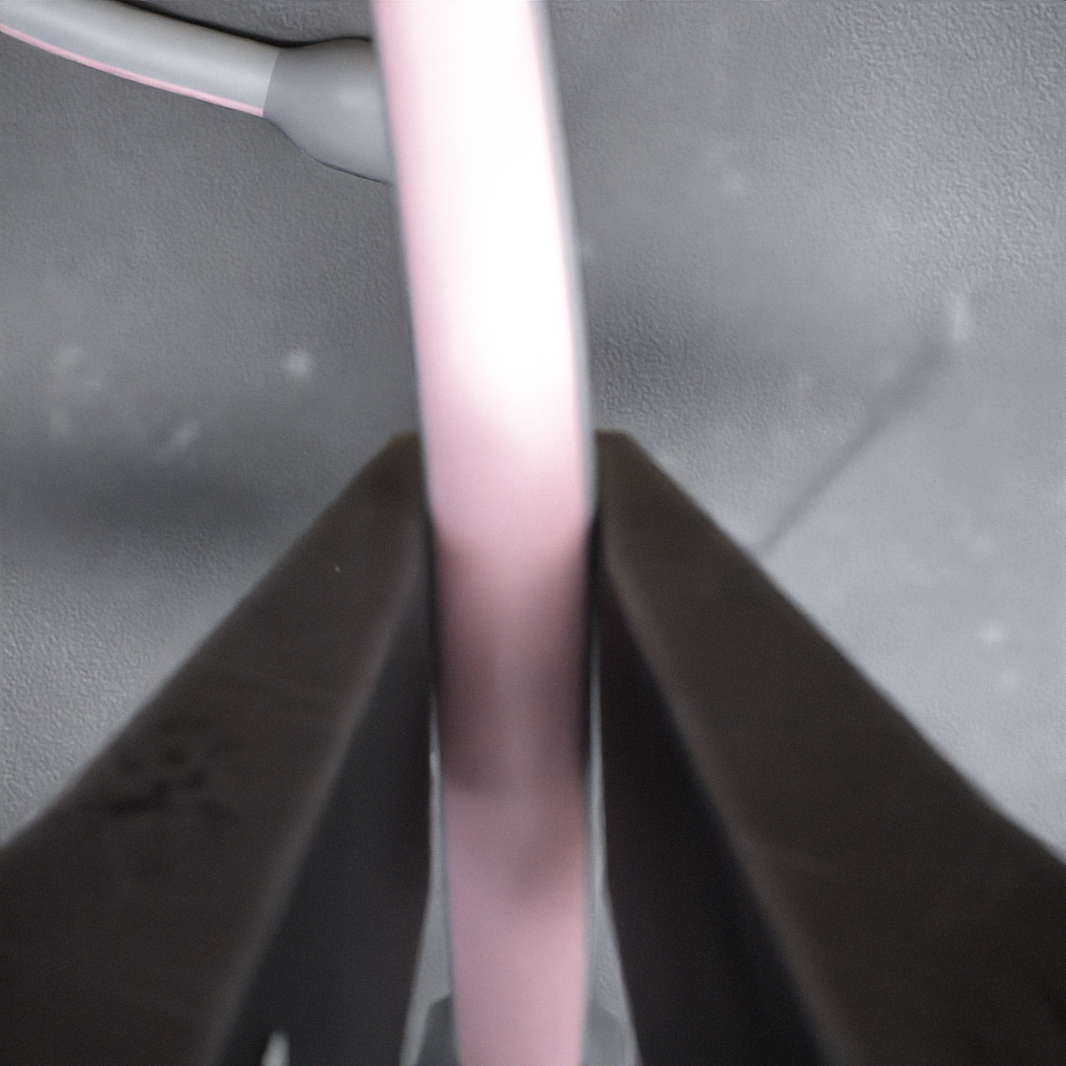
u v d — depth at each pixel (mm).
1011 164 293
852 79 291
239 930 85
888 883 87
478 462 113
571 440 114
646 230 292
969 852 89
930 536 298
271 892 87
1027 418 297
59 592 296
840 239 293
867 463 297
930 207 293
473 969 132
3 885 88
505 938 129
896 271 294
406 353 294
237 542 296
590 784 125
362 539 113
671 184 292
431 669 124
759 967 87
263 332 293
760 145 292
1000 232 294
